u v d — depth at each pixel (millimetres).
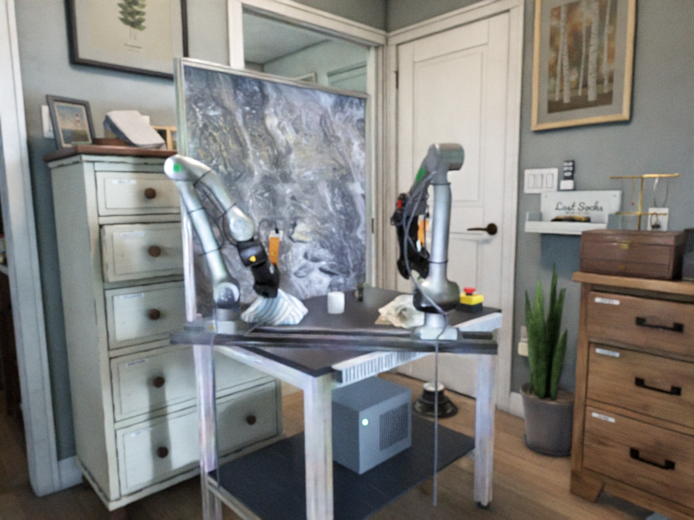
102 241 1531
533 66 2279
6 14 1675
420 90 2801
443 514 1755
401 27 2851
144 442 1694
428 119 2780
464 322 1543
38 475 1871
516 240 2454
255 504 1445
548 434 2125
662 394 1601
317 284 1956
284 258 1831
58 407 1908
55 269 1858
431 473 1597
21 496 1888
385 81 2946
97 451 1700
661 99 1940
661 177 1967
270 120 1734
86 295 1608
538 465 2066
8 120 1706
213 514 1652
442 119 2711
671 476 1606
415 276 2969
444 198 1188
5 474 2040
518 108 2359
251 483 1552
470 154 2603
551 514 1749
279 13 2410
